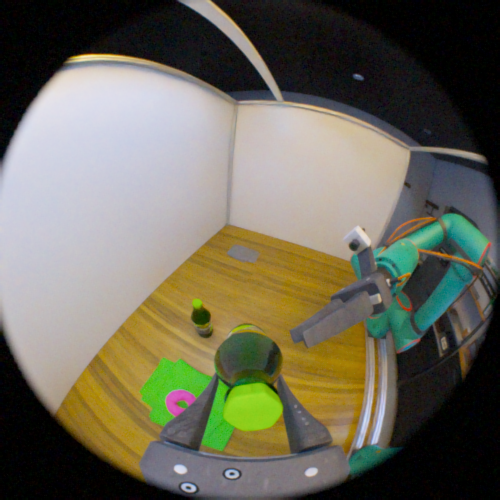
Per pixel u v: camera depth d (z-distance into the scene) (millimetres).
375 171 589
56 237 164
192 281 705
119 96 161
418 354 451
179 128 446
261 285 731
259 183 949
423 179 917
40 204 95
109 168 273
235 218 1170
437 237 168
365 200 711
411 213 1282
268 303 645
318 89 908
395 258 152
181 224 701
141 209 450
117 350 338
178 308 570
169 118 377
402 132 778
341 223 860
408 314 296
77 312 235
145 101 249
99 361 262
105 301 358
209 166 746
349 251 927
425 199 1028
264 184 940
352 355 409
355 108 970
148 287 579
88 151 183
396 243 193
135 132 293
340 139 595
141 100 235
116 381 235
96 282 319
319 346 468
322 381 342
